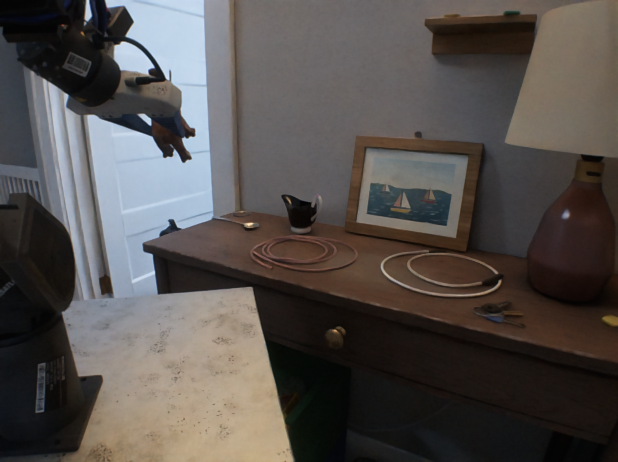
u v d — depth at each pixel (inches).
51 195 59.76
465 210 28.15
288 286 23.43
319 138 34.34
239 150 39.07
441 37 26.79
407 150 30.13
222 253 27.66
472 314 19.68
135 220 70.19
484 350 19.10
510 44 24.77
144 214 71.72
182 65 72.75
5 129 82.96
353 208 32.37
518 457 33.14
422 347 20.80
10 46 80.01
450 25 23.96
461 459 36.22
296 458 27.68
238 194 40.33
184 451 9.70
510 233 28.65
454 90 27.83
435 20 24.17
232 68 36.09
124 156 65.78
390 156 30.81
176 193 78.16
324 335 22.44
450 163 28.65
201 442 10.03
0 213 7.41
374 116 31.36
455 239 28.62
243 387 12.26
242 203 40.79
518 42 24.50
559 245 20.45
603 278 19.88
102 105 16.51
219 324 15.93
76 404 10.34
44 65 12.33
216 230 32.91
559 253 20.44
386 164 31.00
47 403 9.38
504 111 26.57
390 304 20.71
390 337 21.63
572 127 16.80
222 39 35.68
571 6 16.52
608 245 19.60
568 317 19.27
